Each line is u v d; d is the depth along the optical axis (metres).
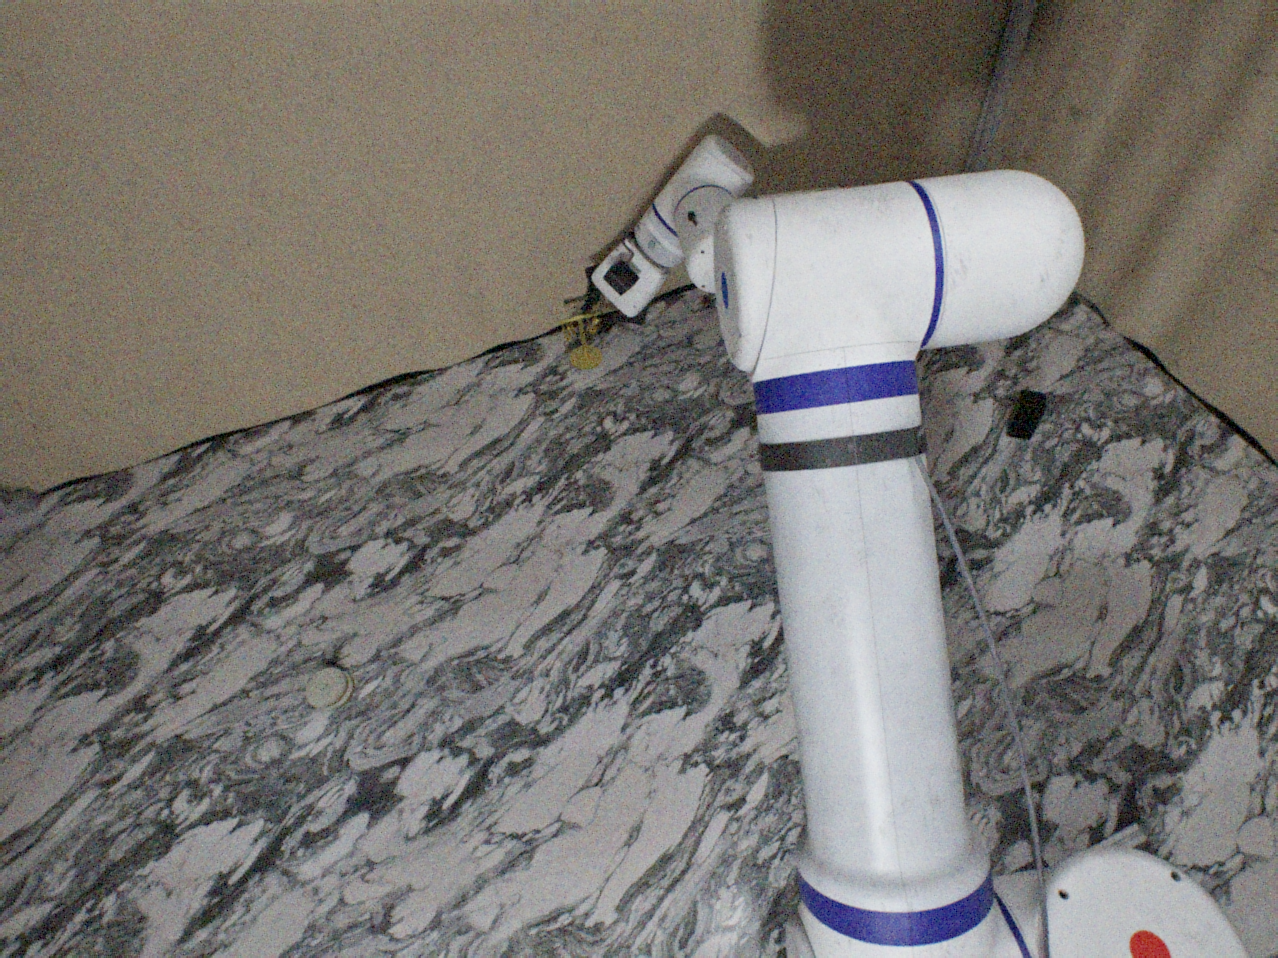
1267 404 1.269
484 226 1.307
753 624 1.138
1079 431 1.331
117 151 1.015
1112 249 1.434
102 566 1.236
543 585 1.188
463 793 1.010
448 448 1.356
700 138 1.351
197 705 1.094
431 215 1.254
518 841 0.973
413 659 1.123
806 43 1.300
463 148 1.197
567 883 0.944
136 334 1.205
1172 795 0.981
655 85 1.249
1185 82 1.206
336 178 1.149
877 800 0.606
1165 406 1.358
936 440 1.330
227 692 1.103
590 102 1.217
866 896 0.604
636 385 1.430
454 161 1.209
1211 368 1.328
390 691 1.096
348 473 1.330
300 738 1.061
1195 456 1.292
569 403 1.409
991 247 0.584
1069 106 1.403
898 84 1.431
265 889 0.952
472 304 1.411
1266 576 1.157
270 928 0.927
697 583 1.181
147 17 0.934
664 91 1.264
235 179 1.101
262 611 1.178
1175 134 1.251
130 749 1.060
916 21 1.352
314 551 1.239
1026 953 0.632
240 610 1.180
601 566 1.204
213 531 1.268
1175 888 0.646
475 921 0.923
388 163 1.162
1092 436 1.324
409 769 1.031
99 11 0.910
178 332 1.222
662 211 1.242
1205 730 1.027
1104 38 1.300
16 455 1.265
